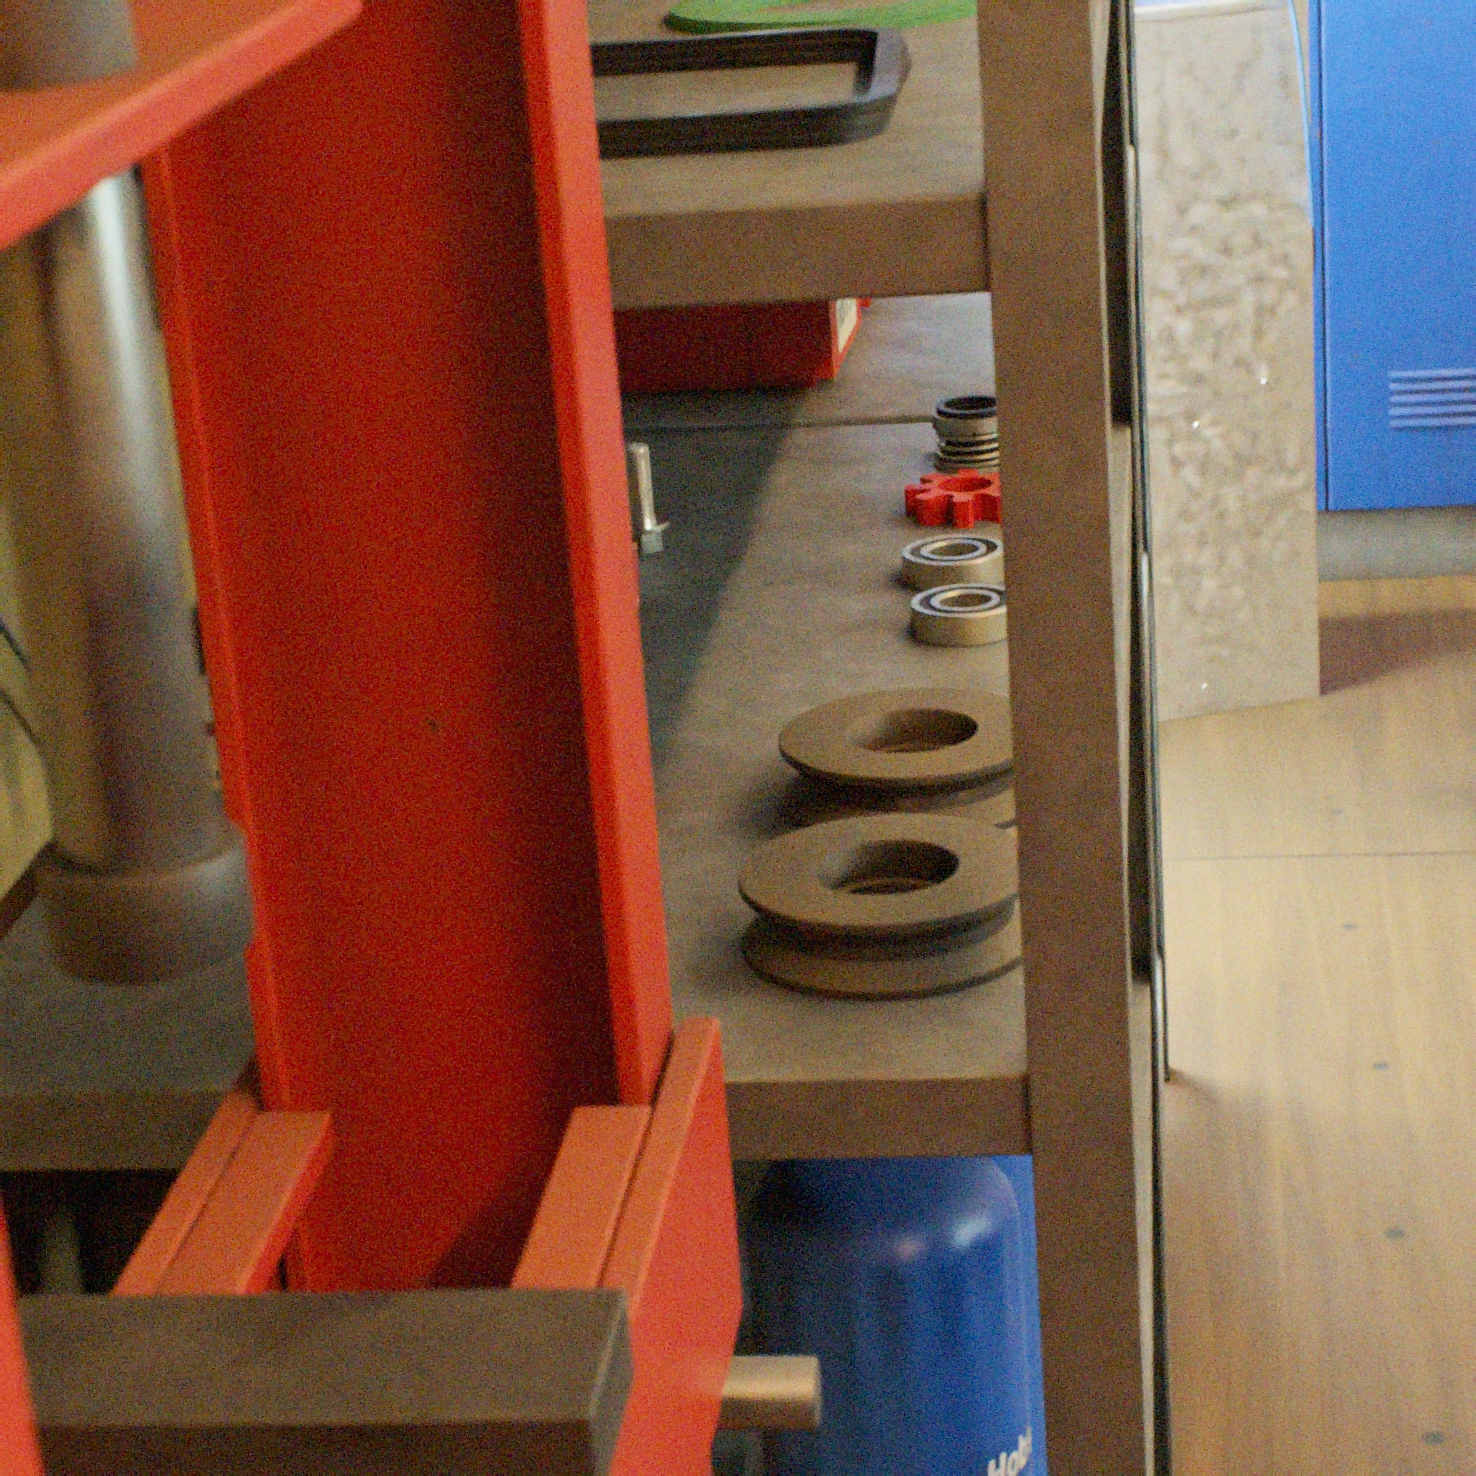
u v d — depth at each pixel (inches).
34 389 25.14
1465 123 166.42
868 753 53.96
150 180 34.89
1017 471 42.24
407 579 38.24
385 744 38.95
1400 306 169.82
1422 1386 100.56
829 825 51.07
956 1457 50.50
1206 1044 123.99
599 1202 35.65
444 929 39.67
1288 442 154.55
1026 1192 56.18
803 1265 49.70
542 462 37.60
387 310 37.20
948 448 74.05
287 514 38.13
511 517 37.85
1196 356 152.10
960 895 48.09
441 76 36.26
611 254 42.02
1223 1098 119.69
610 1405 30.66
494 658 38.45
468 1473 29.99
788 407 80.69
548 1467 29.88
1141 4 147.55
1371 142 167.23
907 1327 49.58
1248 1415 99.73
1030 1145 45.54
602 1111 37.73
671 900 51.84
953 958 47.95
